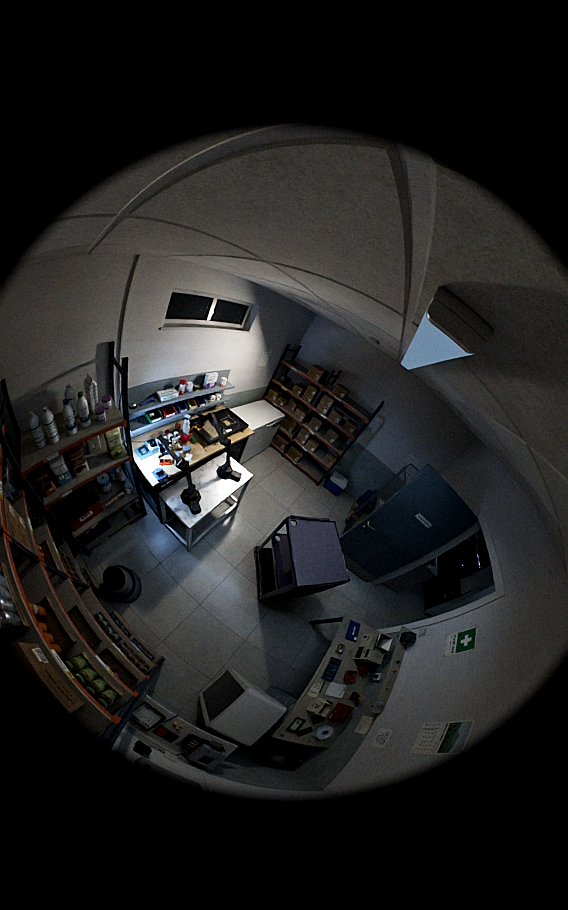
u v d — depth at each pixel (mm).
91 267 327
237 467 2346
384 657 1198
